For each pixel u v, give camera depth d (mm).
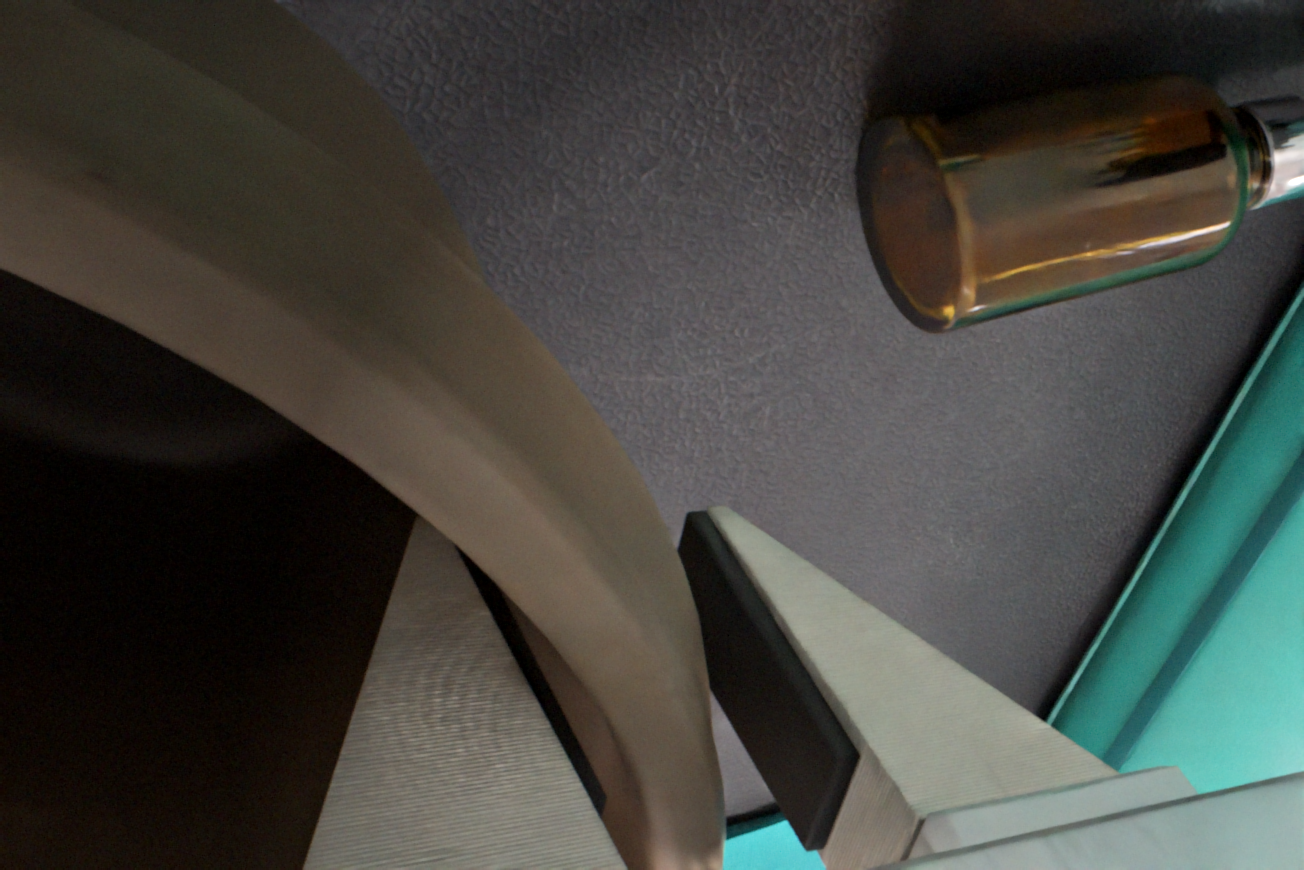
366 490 172
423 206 130
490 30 209
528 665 108
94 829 151
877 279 294
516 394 95
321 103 125
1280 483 397
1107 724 478
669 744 105
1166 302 359
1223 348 389
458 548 114
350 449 83
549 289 251
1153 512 438
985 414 351
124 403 168
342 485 173
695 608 122
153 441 172
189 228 76
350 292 84
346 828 91
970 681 126
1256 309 383
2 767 150
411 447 84
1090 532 427
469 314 95
